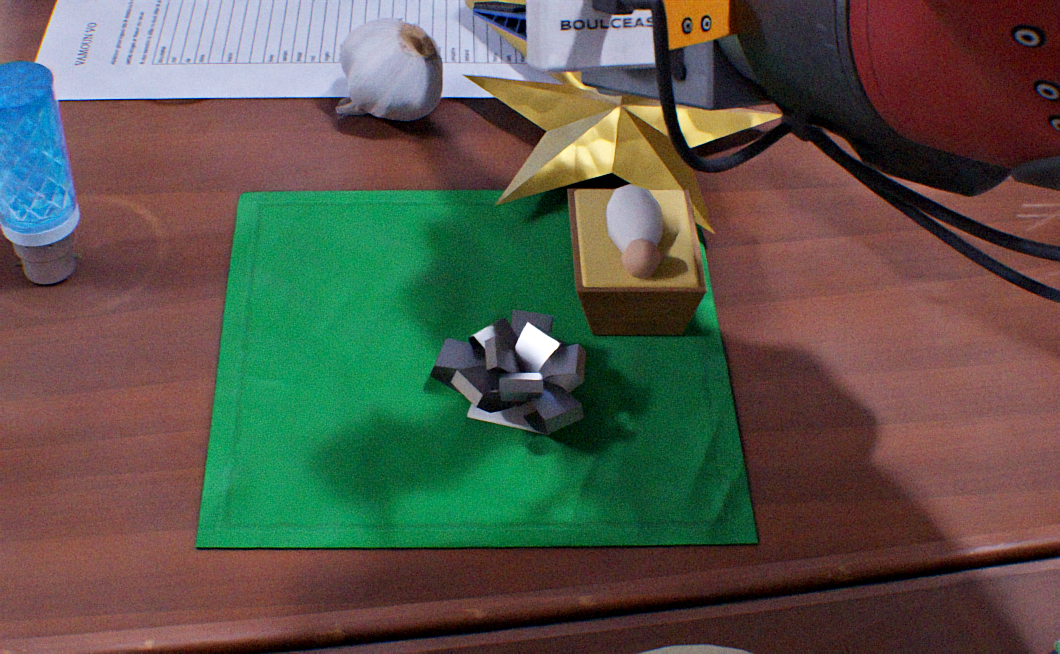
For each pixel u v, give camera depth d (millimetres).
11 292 659
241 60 785
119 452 597
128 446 599
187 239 687
